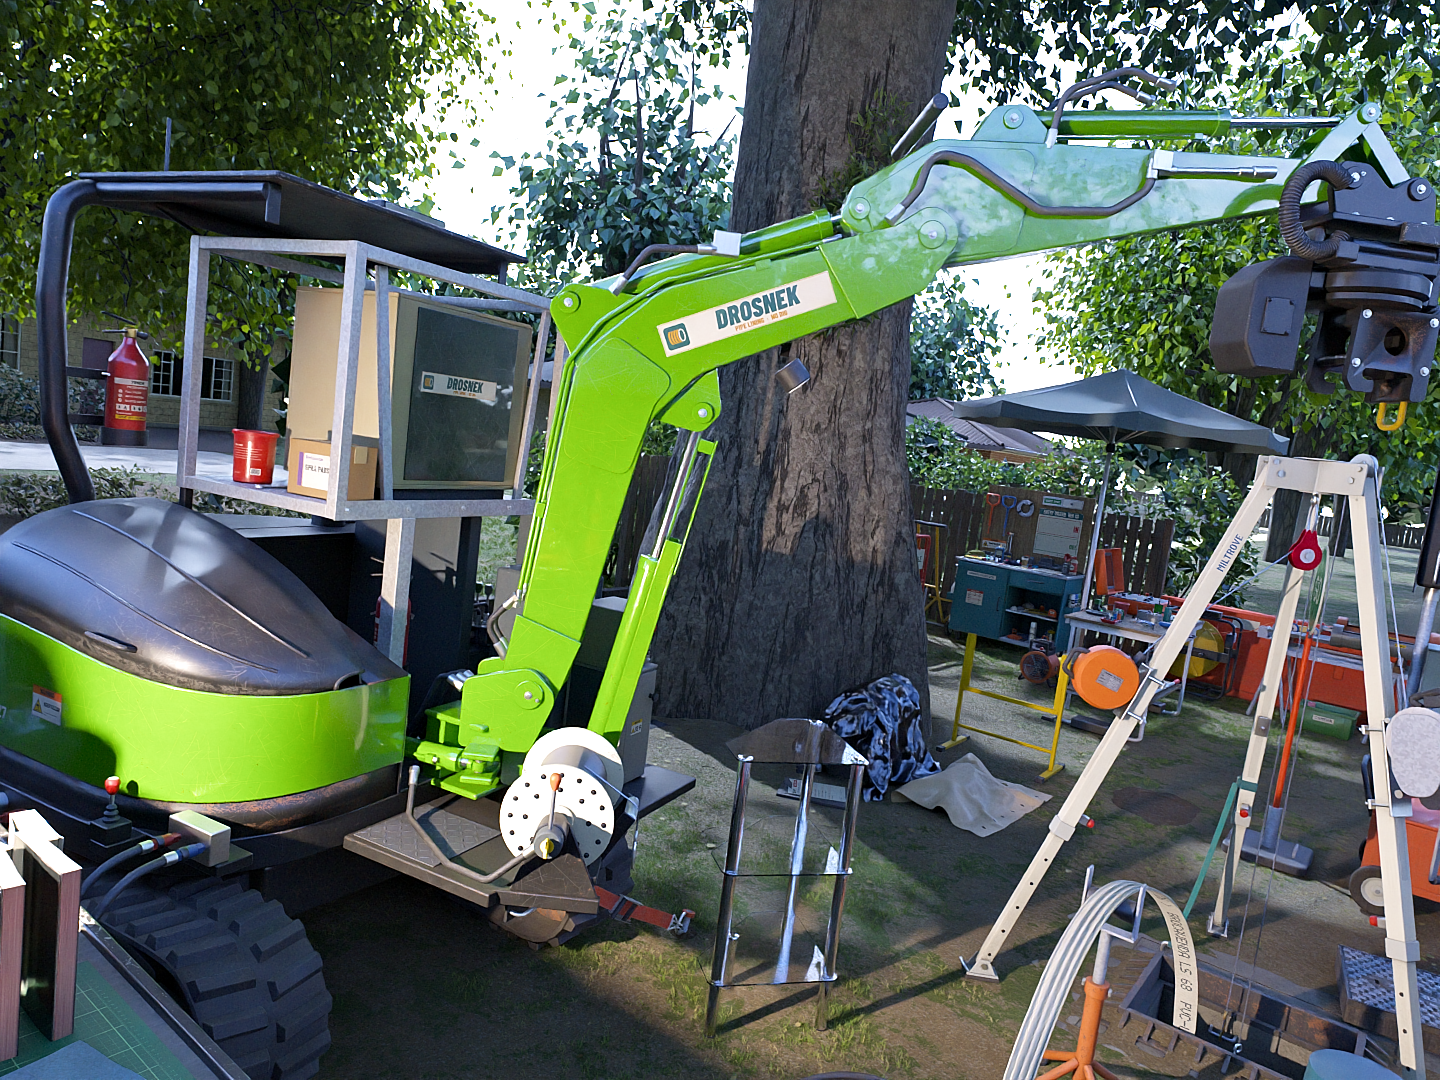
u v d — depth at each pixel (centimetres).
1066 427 838.0
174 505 299.4
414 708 352.7
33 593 254.5
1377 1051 321.8
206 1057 113.2
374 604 359.4
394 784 288.1
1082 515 947.2
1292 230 277.8
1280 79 850.6
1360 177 289.3
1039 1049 222.1
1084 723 690.0
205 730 241.3
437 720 301.4
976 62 1180.4
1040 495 972.8
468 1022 279.9
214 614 249.3
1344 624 790.9
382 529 355.9
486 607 360.5
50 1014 113.2
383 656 287.2
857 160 597.9
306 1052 229.0
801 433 602.2
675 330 287.1
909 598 623.0
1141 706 325.0
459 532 339.5
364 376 302.2
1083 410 639.0
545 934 318.7
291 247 279.0
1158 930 392.8
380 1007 281.7
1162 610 747.7
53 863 113.2
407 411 304.1
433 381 310.9
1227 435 620.0
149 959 240.8
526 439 355.4
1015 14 1057.4
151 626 241.6
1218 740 708.5
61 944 112.5
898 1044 295.2
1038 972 347.9
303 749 255.7
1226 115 292.3
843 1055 286.6
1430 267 292.4
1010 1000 327.2
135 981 125.3
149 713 239.3
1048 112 290.5
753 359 610.8
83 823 247.3
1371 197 291.2
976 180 287.8
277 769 251.4
